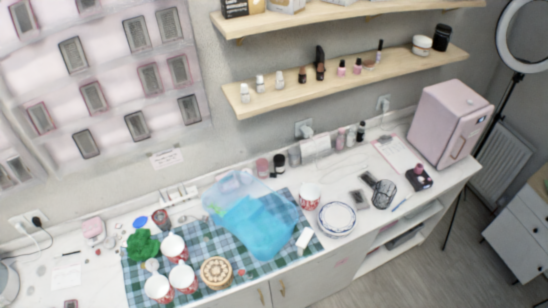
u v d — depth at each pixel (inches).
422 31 46.37
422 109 48.46
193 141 42.75
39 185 35.25
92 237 40.92
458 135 42.80
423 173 47.42
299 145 52.46
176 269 36.10
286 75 39.44
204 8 30.40
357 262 53.91
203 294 36.58
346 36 41.03
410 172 47.72
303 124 49.42
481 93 71.75
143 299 35.78
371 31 42.15
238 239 42.41
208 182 49.13
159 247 40.52
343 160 52.62
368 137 56.58
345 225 41.26
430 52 44.62
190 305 35.52
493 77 68.85
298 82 37.91
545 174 53.22
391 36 44.42
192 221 44.75
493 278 66.48
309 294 55.90
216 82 37.74
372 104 54.27
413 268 71.80
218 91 38.82
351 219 41.92
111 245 40.42
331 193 47.70
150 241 41.44
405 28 44.38
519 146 63.75
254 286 39.75
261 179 50.26
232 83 38.53
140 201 45.36
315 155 52.46
